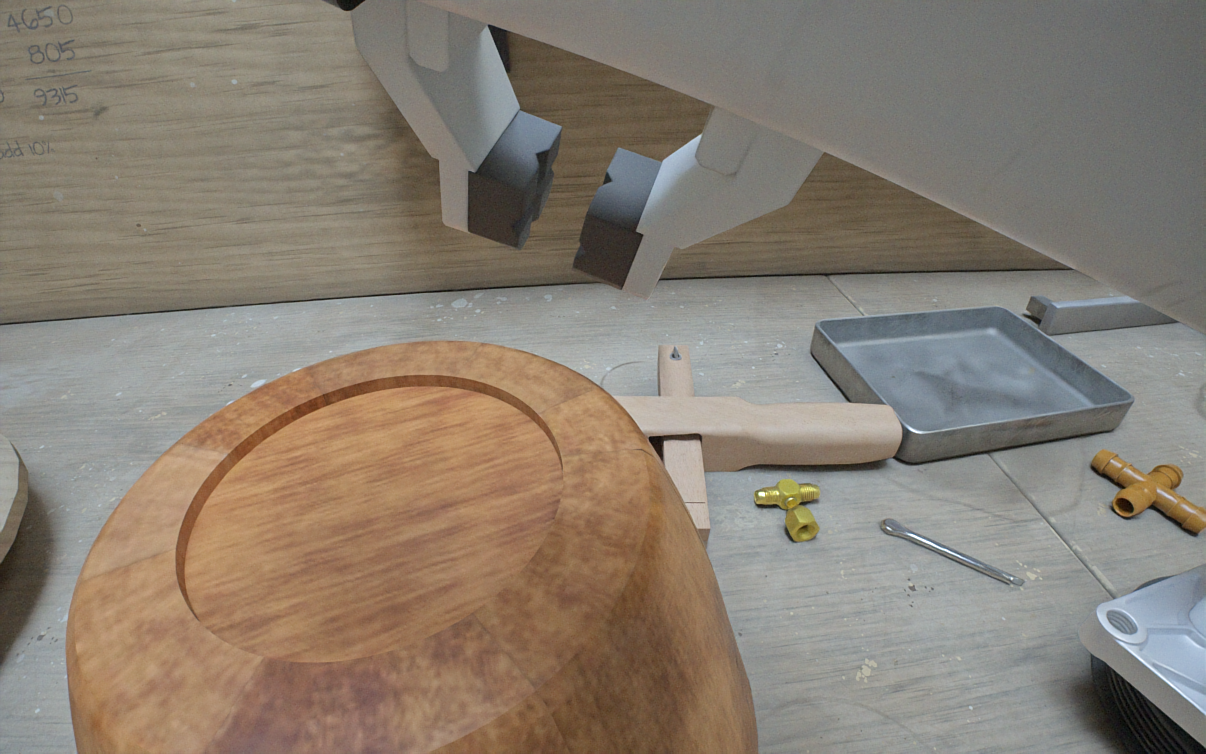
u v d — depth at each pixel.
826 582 0.283
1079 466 0.345
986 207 0.053
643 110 0.496
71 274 0.530
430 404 0.185
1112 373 0.436
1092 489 0.328
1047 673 0.234
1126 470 0.322
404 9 0.062
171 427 0.397
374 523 0.142
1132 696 0.206
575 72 0.473
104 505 0.330
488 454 0.165
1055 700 0.223
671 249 0.086
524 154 0.088
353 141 0.489
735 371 0.449
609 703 0.111
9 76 0.423
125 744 0.091
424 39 0.065
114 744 0.091
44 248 0.512
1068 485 0.332
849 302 0.548
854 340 0.471
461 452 0.165
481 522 0.143
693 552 0.156
